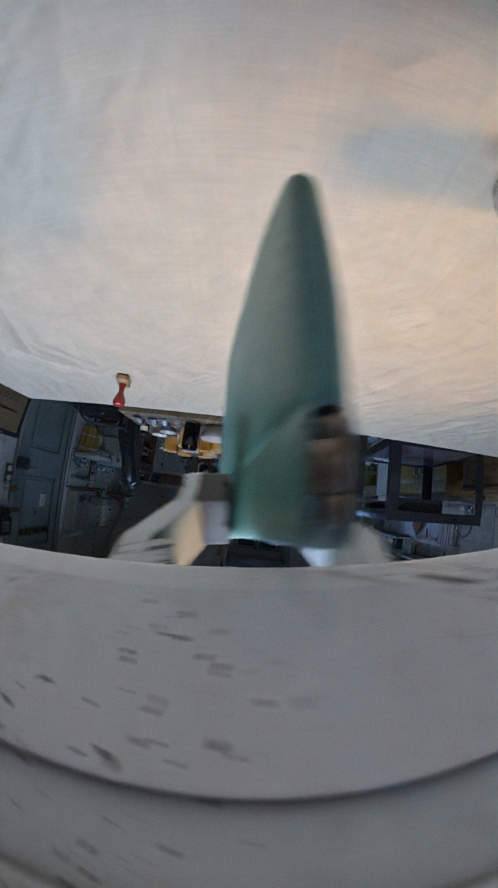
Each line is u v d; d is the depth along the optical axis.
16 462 2.443
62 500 3.331
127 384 0.683
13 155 0.138
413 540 3.170
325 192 0.181
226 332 0.436
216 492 0.088
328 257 0.053
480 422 0.602
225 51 0.081
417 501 1.374
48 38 0.056
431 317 0.303
